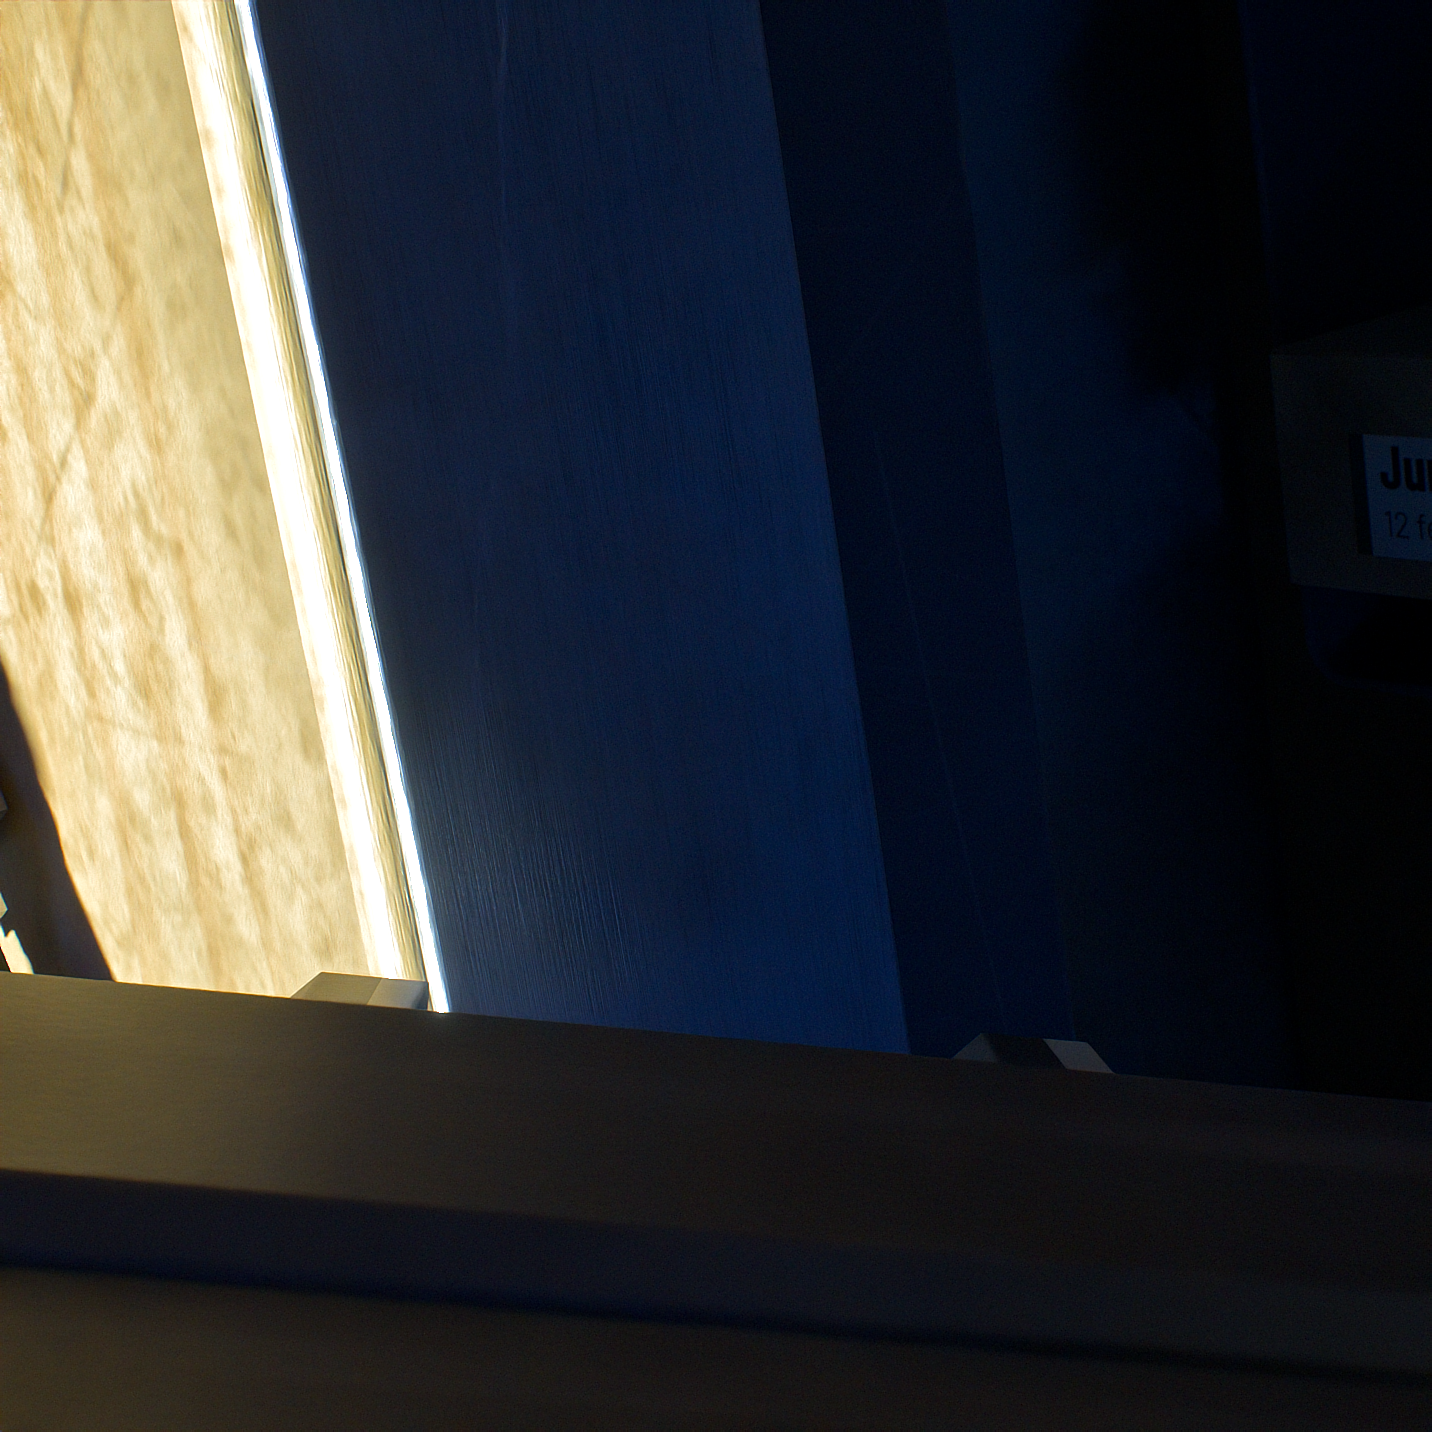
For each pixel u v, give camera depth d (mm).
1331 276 872
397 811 186
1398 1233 97
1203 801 1163
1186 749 1152
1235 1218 96
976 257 267
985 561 272
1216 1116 108
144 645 209
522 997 193
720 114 193
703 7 191
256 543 187
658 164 191
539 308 186
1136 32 1077
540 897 193
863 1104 104
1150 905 1151
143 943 229
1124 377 1099
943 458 267
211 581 195
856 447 260
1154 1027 1163
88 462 208
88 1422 77
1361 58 868
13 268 208
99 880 233
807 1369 86
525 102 183
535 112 184
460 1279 88
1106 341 1090
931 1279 90
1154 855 1148
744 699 202
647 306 192
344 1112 97
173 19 173
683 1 190
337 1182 91
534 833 192
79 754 228
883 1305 89
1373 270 884
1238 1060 1200
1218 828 1171
